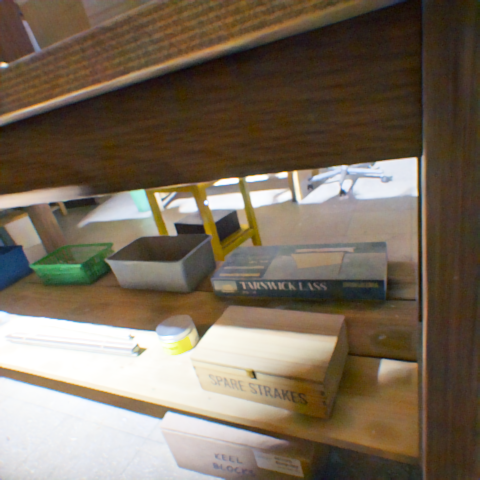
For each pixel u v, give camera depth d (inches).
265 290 35.89
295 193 91.42
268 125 10.99
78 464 33.19
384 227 66.39
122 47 9.67
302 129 10.63
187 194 129.62
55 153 15.35
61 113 14.12
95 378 30.92
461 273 10.27
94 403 40.21
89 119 13.70
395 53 8.80
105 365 32.33
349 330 29.40
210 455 27.51
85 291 48.68
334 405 22.99
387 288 33.66
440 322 11.29
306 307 33.79
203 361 24.92
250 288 36.50
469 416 12.60
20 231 108.57
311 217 79.74
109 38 9.69
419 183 33.45
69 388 43.61
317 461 24.93
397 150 9.85
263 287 35.80
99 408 39.30
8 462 35.32
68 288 51.01
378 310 30.94
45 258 54.95
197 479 29.25
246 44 9.23
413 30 8.44
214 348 25.66
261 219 85.97
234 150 11.87
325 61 9.51
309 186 97.93
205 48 8.80
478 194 9.11
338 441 20.85
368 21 8.71
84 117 13.75
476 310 10.62
